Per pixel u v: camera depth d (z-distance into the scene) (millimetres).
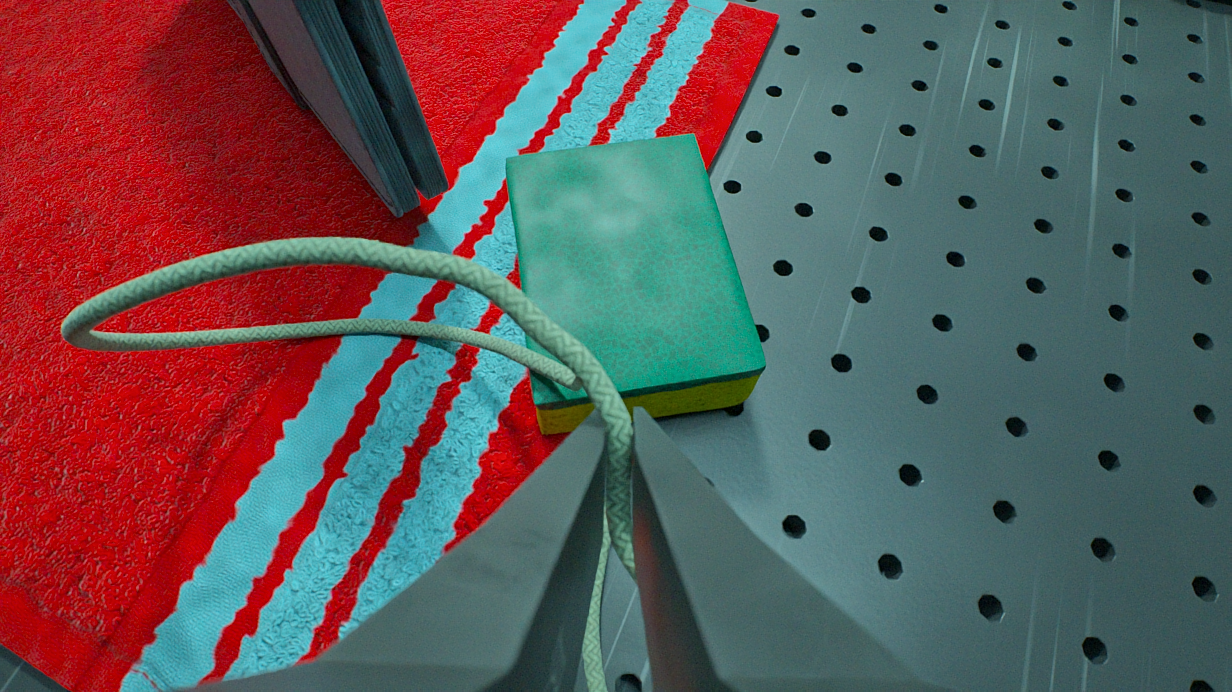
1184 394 174
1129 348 181
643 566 86
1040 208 205
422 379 174
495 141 215
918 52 240
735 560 64
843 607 149
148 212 202
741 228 201
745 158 215
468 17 246
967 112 225
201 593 148
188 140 216
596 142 214
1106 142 218
